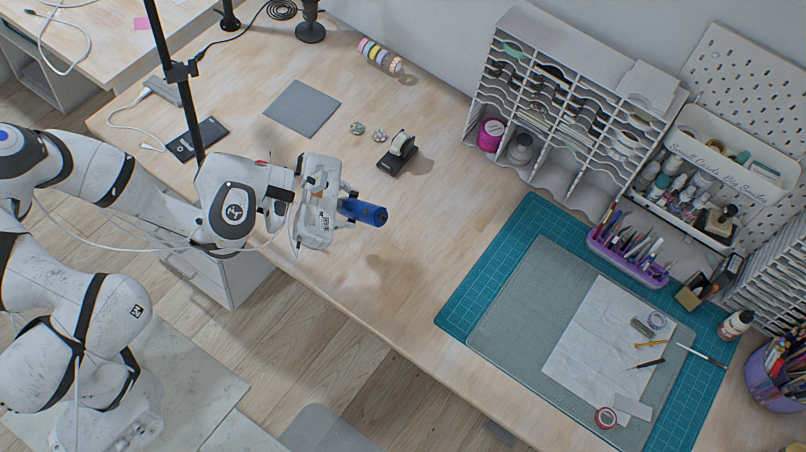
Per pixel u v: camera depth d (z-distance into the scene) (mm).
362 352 2222
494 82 1572
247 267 2097
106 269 2267
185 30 1875
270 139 1702
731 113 1386
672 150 1420
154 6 1102
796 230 1373
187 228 1313
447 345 1469
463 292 1538
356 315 1481
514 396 1427
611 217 1696
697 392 1476
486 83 1567
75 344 960
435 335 1478
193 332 2189
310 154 1392
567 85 1422
